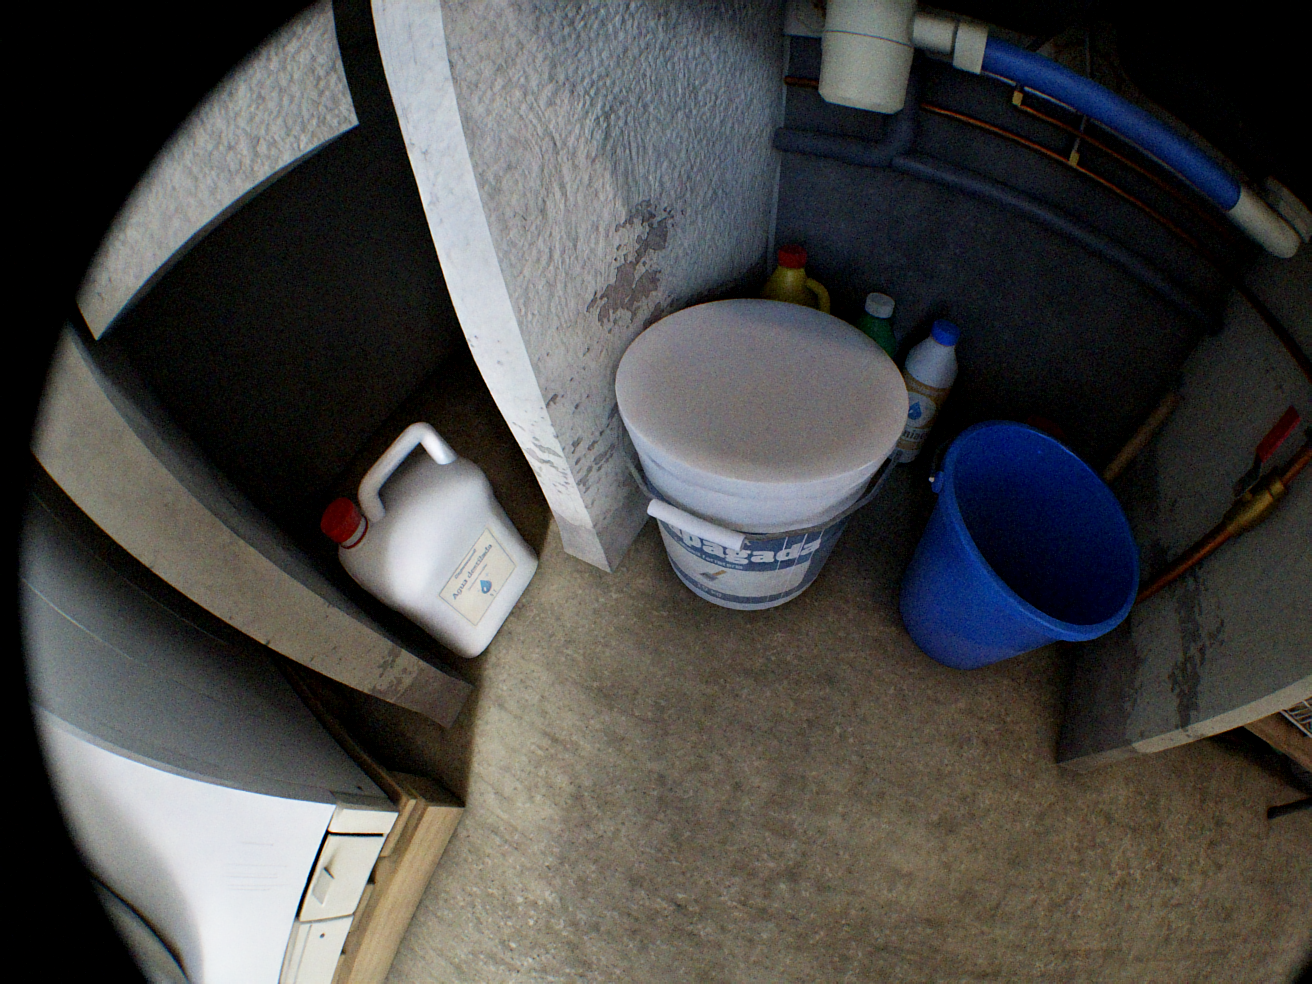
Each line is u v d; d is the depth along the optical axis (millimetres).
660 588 628
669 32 194
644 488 417
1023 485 517
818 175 500
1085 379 555
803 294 575
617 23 154
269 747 244
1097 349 502
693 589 613
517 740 527
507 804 488
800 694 565
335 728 404
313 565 443
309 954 209
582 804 495
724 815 496
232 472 476
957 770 515
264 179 93
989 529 598
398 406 816
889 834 482
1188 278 308
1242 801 419
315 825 240
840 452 355
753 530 414
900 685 569
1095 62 142
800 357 414
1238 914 294
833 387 395
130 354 174
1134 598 354
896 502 702
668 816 493
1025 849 458
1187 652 331
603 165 258
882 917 432
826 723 548
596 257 323
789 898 448
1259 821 384
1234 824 401
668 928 428
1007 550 598
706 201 411
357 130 337
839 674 577
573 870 456
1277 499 204
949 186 407
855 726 546
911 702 559
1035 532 543
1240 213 90
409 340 760
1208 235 233
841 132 424
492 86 136
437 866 439
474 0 70
